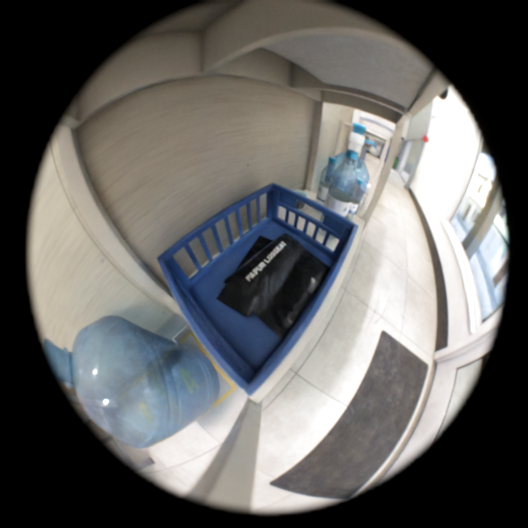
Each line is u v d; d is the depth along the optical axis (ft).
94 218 0.288
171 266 0.802
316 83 0.581
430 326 1.155
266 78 0.548
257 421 0.378
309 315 0.533
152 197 0.633
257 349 0.789
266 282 1.021
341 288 1.861
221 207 1.149
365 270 2.039
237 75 0.437
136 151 0.403
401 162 8.554
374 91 0.326
